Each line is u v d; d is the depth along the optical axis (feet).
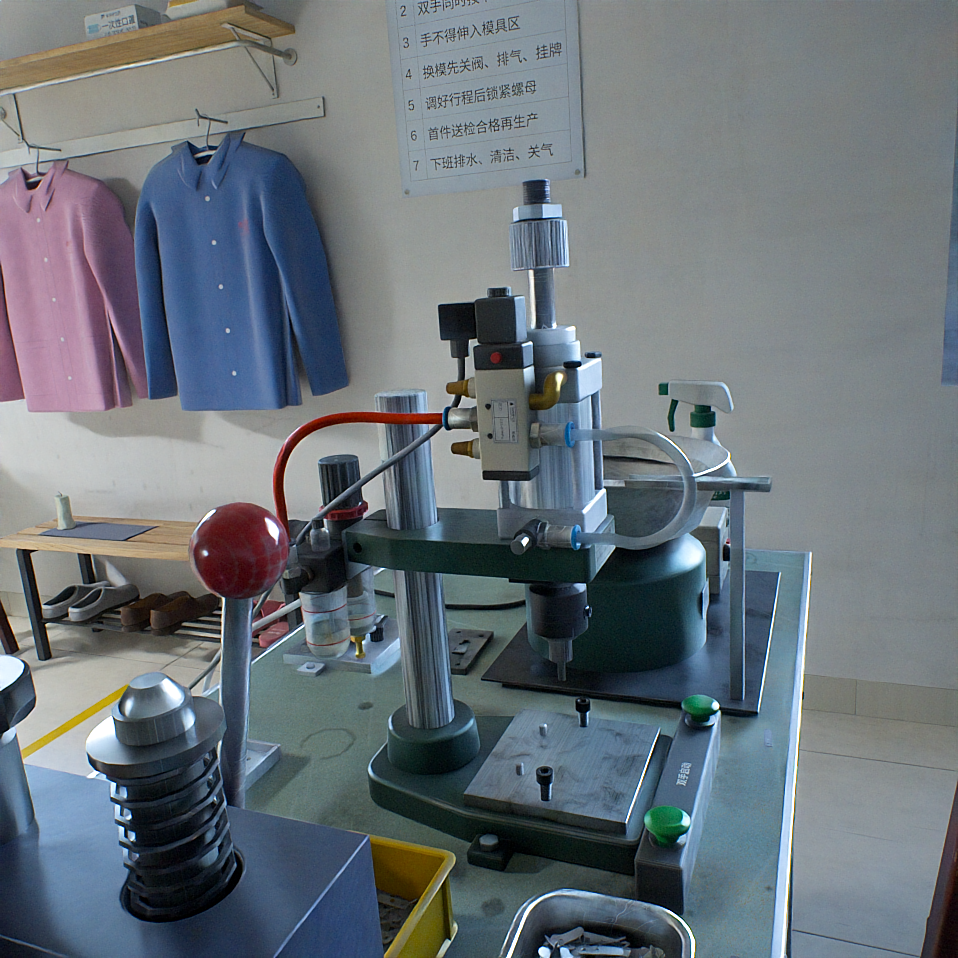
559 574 1.965
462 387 1.884
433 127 7.230
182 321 8.113
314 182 7.795
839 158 6.181
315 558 2.172
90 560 10.006
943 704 6.860
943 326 6.200
